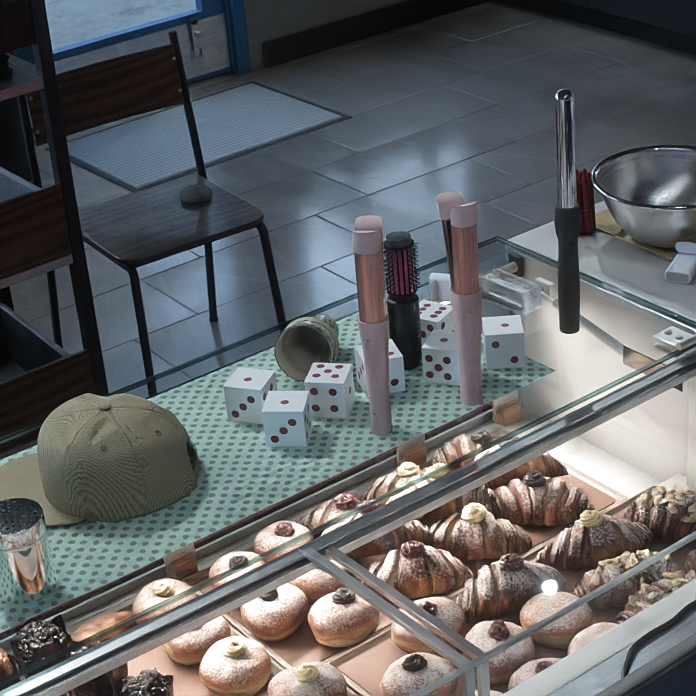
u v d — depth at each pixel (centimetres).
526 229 465.0
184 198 384.0
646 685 142.6
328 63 611.3
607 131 528.0
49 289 393.7
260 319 427.9
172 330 426.3
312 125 551.6
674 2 577.9
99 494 187.3
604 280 237.7
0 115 513.7
